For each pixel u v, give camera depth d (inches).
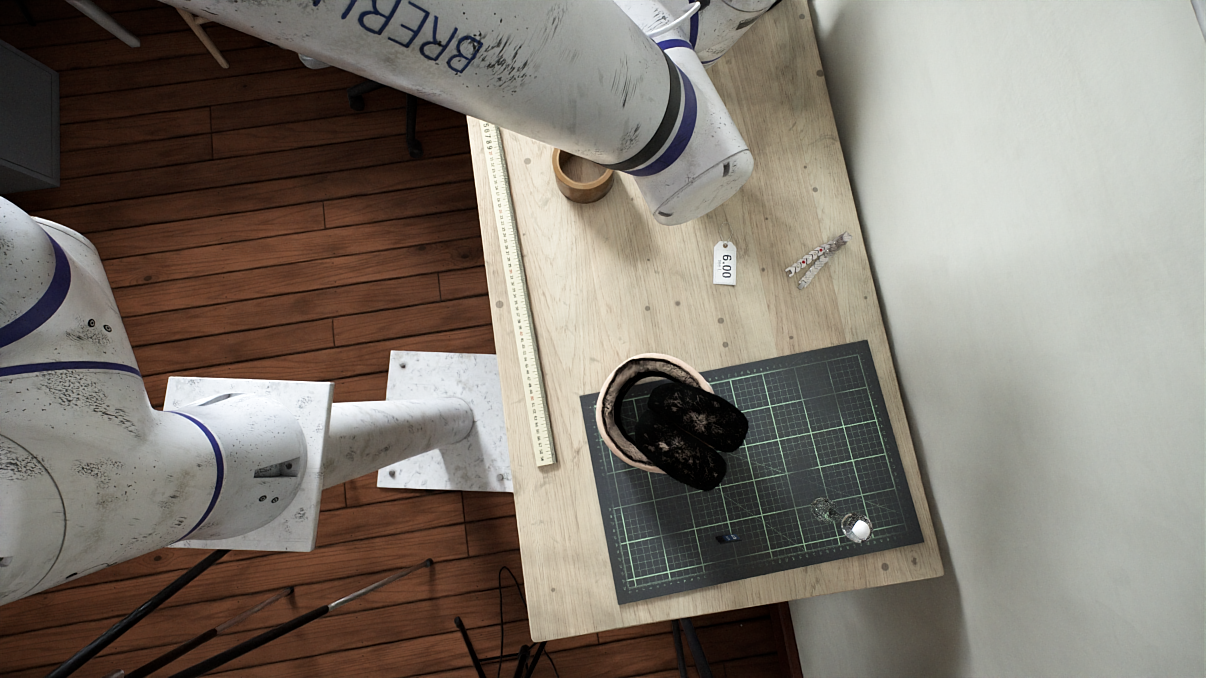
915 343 23.94
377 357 58.75
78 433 14.93
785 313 25.16
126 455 15.80
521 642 54.18
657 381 24.54
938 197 21.04
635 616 23.05
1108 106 14.17
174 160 62.39
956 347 21.31
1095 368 15.62
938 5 19.58
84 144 62.67
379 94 63.73
